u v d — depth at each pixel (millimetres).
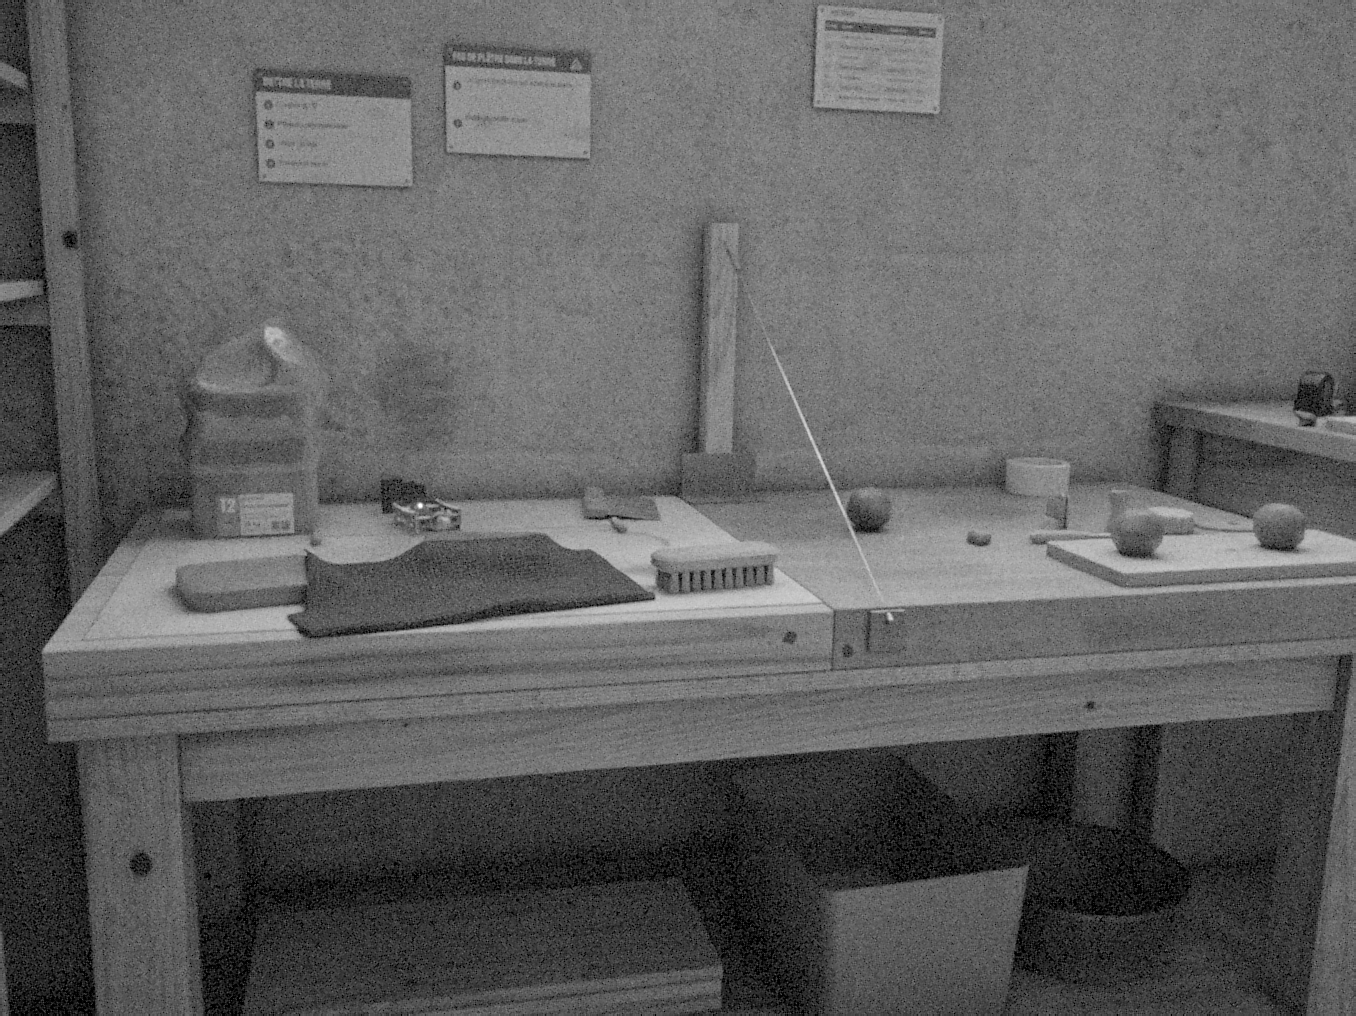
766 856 1773
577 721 1377
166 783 1259
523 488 1984
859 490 1778
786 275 2024
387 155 1833
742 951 1847
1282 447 1938
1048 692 1522
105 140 1743
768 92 1961
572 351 1962
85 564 1786
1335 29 2188
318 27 1783
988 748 2293
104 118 1738
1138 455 2256
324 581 1364
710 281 1946
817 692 1444
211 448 1626
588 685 1331
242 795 1301
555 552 1516
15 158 1721
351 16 1791
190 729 1235
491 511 1864
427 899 1975
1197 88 2143
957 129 2052
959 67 2032
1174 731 2301
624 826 2143
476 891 2003
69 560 1780
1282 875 1736
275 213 1817
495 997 1610
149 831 1264
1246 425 2013
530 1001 1619
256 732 1292
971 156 2067
